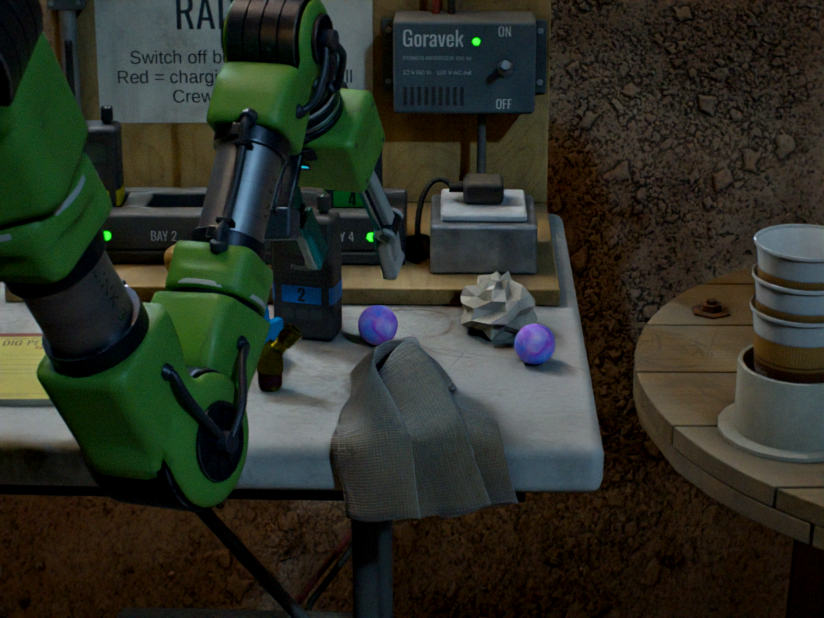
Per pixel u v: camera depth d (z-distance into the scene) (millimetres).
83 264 1044
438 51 1811
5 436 1411
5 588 2403
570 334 1617
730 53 2492
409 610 2412
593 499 2471
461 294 1619
